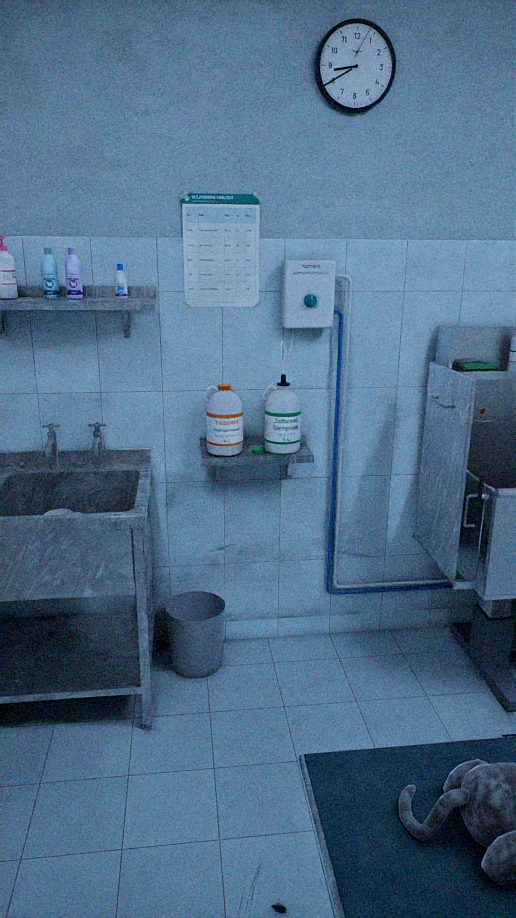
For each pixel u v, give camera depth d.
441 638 3.143
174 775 2.314
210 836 2.076
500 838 1.145
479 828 1.170
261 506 2.930
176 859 1.997
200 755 2.406
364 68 2.430
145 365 2.678
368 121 2.507
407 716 2.616
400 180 2.586
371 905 1.099
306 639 3.127
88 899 1.873
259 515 2.942
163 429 2.768
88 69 2.344
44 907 1.850
